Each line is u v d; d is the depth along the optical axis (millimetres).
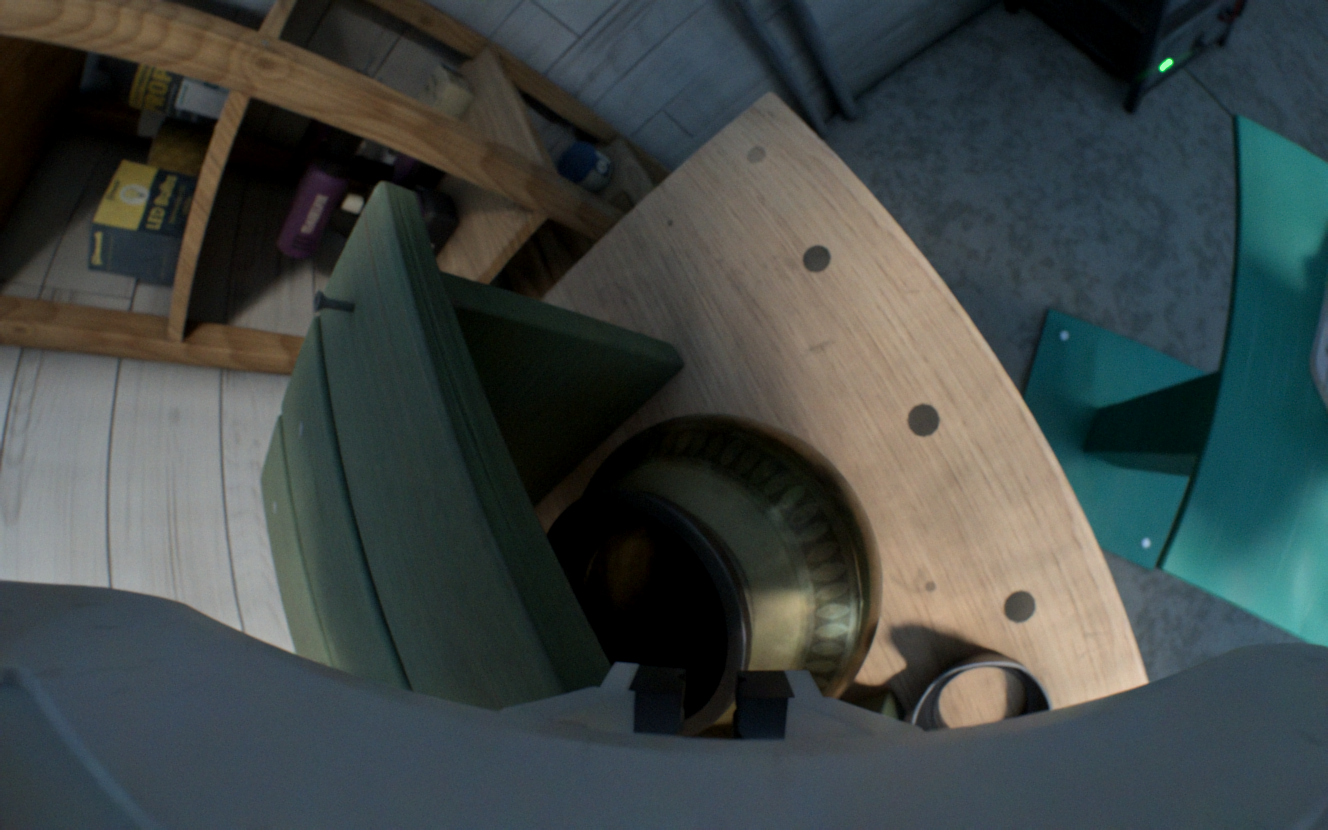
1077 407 827
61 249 281
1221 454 175
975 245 973
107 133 352
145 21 133
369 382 154
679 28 800
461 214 600
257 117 565
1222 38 463
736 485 188
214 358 429
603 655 111
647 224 368
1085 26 664
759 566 173
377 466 146
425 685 127
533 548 118
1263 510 152
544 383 270
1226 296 610
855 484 272
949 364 245
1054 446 853
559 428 322
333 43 538
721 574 152
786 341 301
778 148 309
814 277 292
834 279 285
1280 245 140
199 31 171
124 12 114
